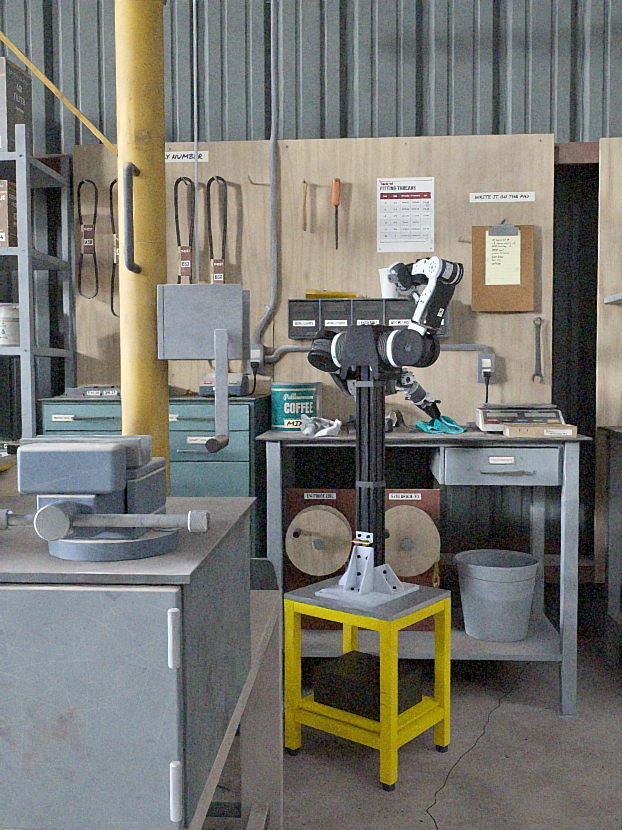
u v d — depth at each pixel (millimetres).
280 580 2673
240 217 3154
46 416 2836
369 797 2142
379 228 3120
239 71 3346
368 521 2352
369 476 2346
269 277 3158
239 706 1227
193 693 899
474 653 2650
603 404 3101
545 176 3071
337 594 2312
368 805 2103
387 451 3388
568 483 2595
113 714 851
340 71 3324
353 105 3349
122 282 1563
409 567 2746
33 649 853
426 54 3325
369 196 3117
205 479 2811
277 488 2657
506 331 3110
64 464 803
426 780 2230
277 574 2672
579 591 3380
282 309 3162
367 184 3115
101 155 3176
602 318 3084
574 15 3274
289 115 3342
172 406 2805
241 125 3357
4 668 856
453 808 2086
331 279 3143
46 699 855
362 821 2028
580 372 3340
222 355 1502
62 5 3378
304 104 3336
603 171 3056
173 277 3183
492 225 3093
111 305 3145
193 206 3110
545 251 3085
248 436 2794
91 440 842
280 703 1818
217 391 1506
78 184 3188
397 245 3119
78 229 3198
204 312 1531
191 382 3200
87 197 3189
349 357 2330
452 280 2190
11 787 863
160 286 1534
